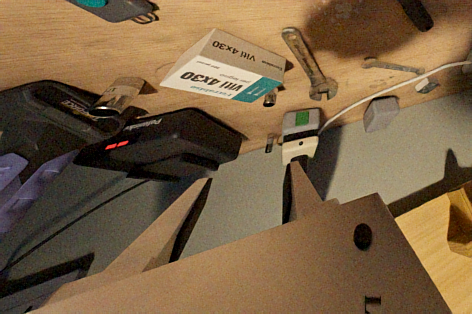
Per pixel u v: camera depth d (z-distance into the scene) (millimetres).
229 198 372
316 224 56
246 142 395
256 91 219
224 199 370
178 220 67
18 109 158
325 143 472
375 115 400
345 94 384
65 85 180
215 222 345
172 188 373
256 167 416
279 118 366
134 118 242
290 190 92
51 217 325
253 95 223
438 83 468
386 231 56
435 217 366
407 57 357
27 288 261
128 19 152
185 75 170
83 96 189
